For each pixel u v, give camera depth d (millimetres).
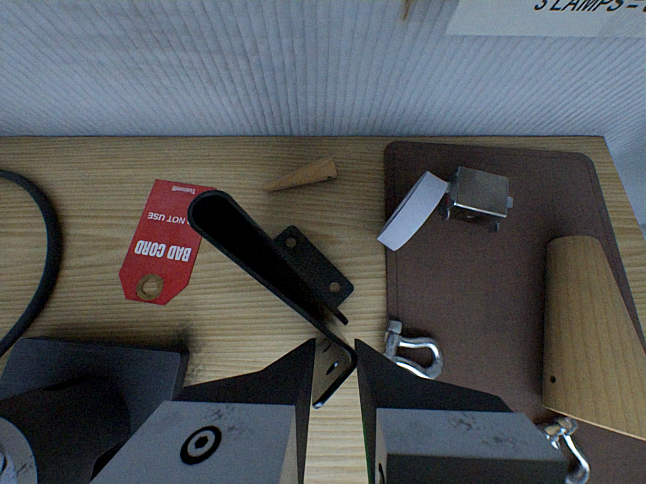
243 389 68
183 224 231
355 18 156
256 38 167
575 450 178
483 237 232
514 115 243
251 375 77
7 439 115
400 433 51
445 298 215
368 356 94
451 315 211
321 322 109
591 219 240
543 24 112
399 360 189
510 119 248
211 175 247
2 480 109
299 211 239
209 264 222
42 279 206
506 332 208
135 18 153
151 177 245
